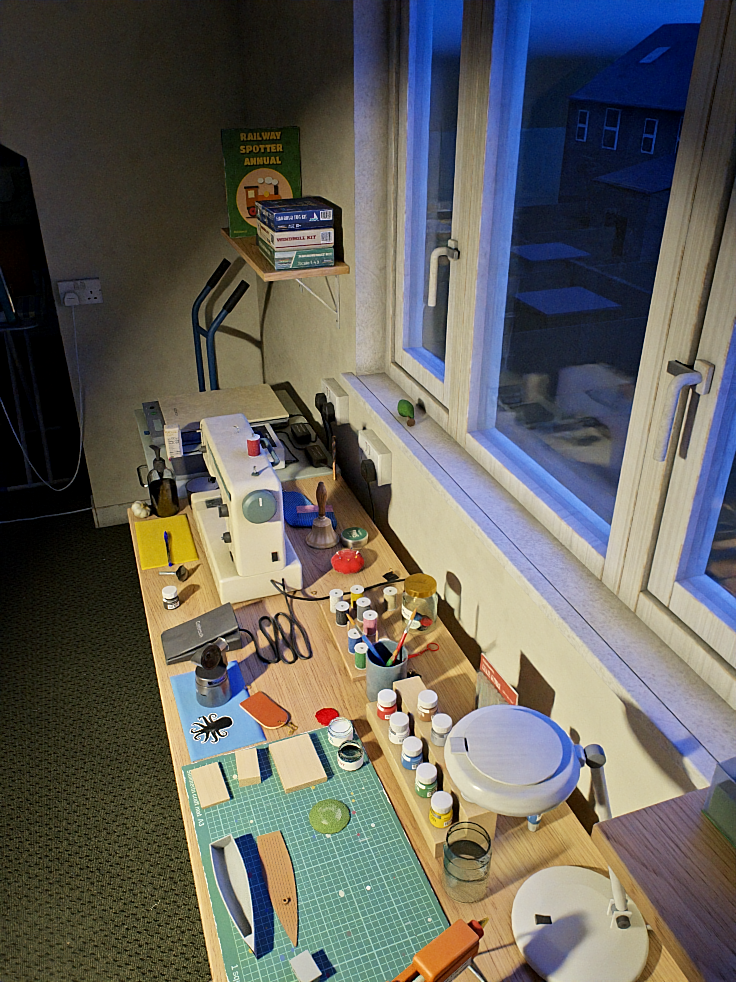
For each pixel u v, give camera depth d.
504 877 1.154
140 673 2.601
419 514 1.827
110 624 2.820
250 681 1.509
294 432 2.416
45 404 4.530
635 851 0.626
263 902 1.119
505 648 1.508
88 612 2.880
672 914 0.581
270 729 1.403
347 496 2.117
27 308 3.250
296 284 2.538
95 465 3.256
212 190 2.911
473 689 1.487
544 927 1.064
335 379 2.297
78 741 2.350
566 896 1.102
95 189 2.783
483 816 1.170
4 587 3.015
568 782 0.873
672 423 1.024
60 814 2.129
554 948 1.040
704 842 0.633
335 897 1.125
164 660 1.561
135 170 2.796
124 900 1.915
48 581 3.047
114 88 2.660
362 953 1.056
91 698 2.504
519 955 1.055
